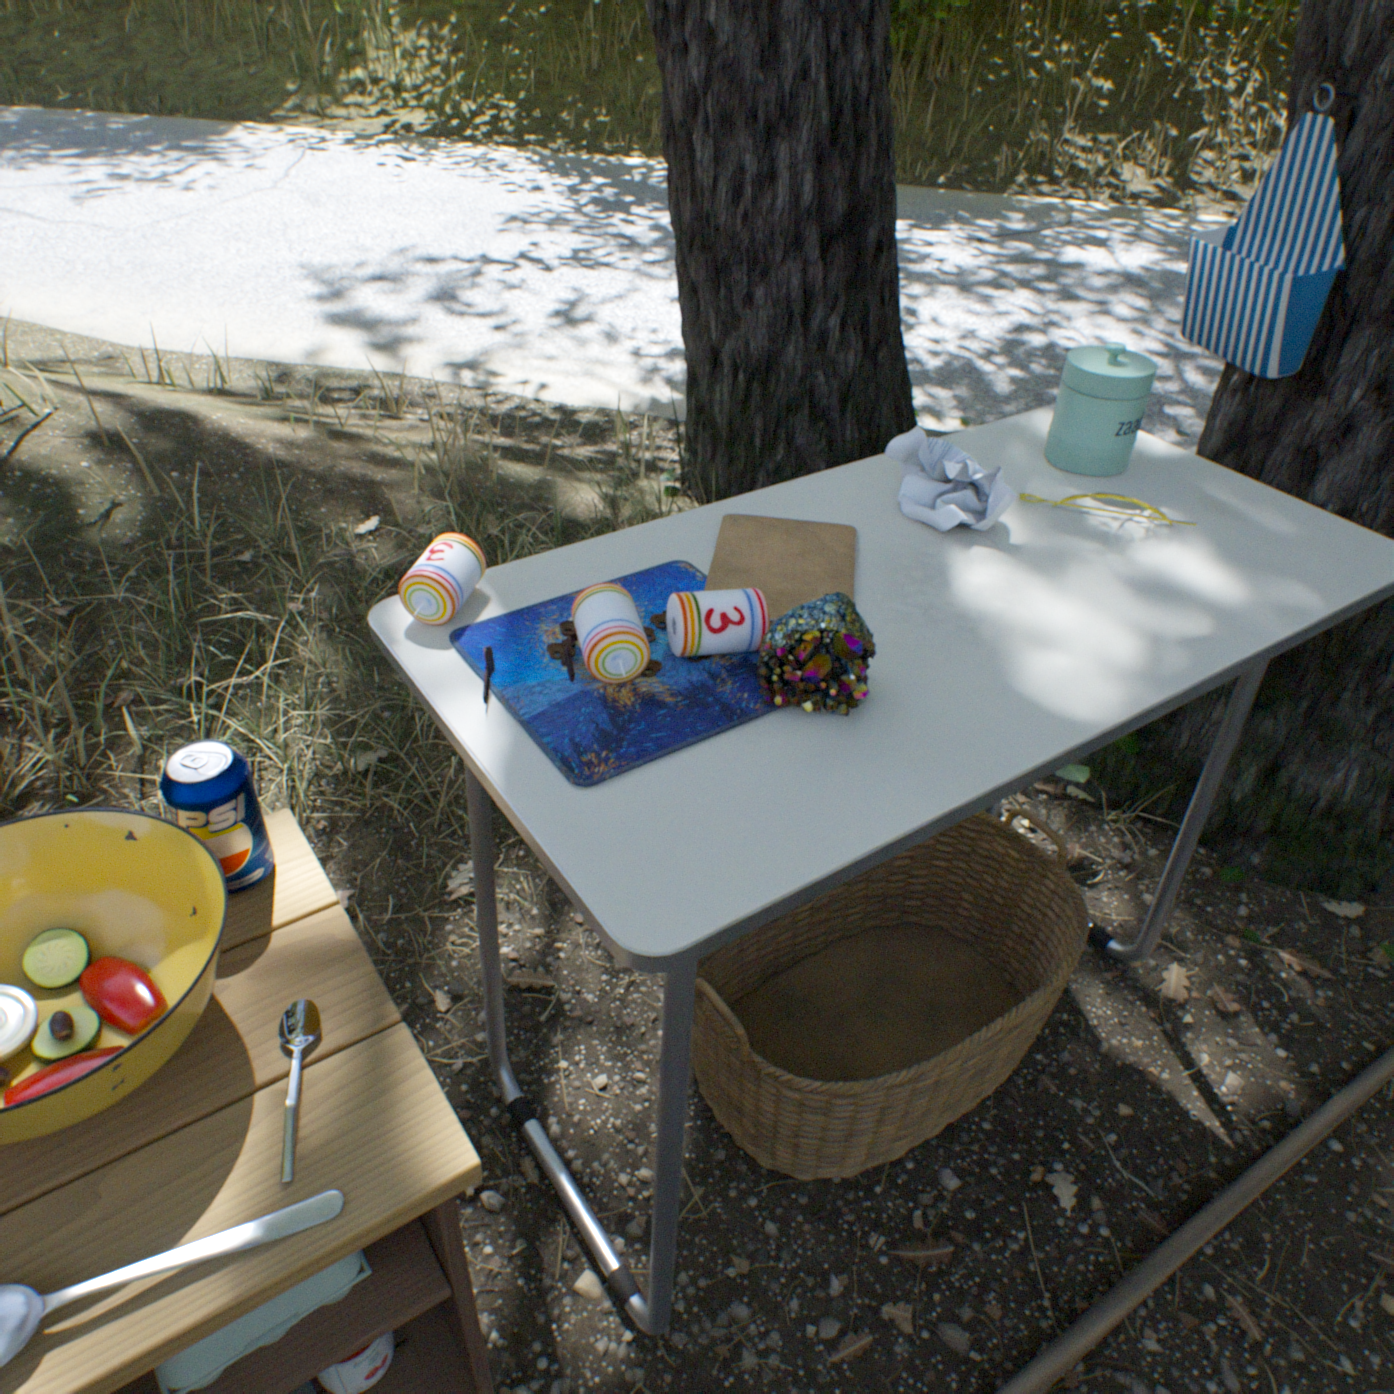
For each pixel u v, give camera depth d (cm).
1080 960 149.7
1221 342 136.7
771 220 195.1
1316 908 158.9
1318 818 158.8
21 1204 66.3
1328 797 156.4
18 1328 59.8
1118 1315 110.0
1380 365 130.2
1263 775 160.4
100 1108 65.5
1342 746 153.3
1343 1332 112.2
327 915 84.5
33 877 78.6
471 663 84.5
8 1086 71.6
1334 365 134.0
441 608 87.2
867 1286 114.5
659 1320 103.2
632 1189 121.3
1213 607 95.1
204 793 79.0
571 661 82.1
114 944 79.8
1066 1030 140.9
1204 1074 136.2
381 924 148.1
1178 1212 121.9
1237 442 149.2
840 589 94.3
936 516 102.9
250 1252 64.0
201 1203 66.2
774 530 101.6
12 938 78.0
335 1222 65.6
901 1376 107.8
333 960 81.1
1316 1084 135.5
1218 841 167.1
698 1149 126.3
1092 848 167.7
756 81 185.0
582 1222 116.3
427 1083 73.2
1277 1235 120.1
